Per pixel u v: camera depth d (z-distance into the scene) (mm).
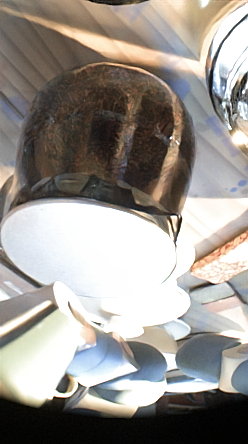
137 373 60
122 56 240
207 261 282
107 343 57
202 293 302
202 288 303
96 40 238
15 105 257
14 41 242
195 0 226
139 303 199
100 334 58
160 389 58
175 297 209
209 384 277
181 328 318
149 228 123
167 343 275
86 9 233
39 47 242
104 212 122
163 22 231
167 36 234
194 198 271
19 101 255
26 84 251
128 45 237
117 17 233
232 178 263
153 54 238
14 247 134
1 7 236
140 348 69
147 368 62
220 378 61
